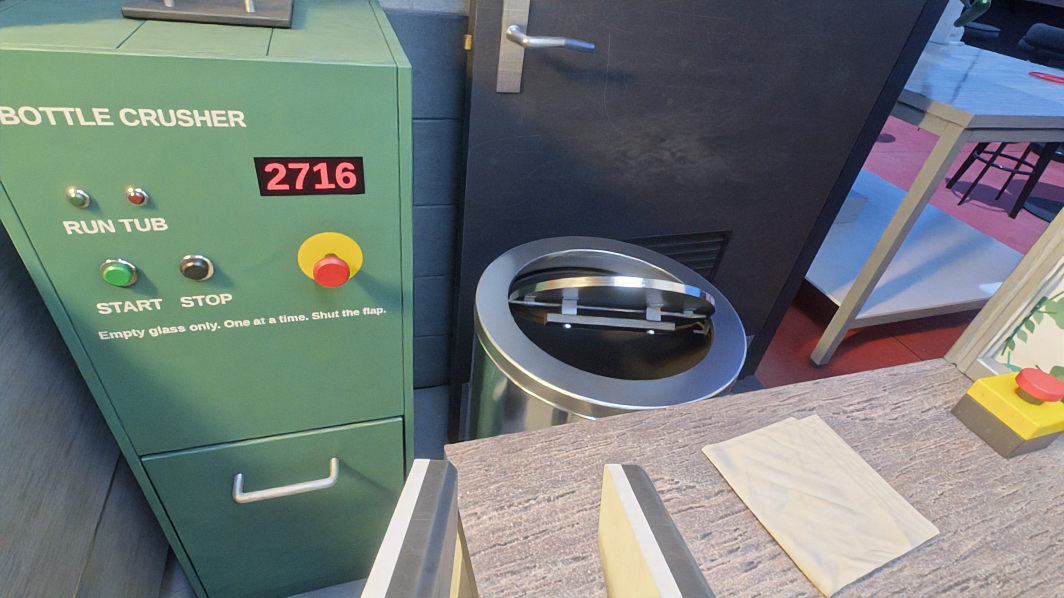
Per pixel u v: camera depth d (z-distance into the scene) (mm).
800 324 2092
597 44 905
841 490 508
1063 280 613
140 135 520
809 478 515
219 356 698
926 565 461
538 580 410
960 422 610
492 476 479
